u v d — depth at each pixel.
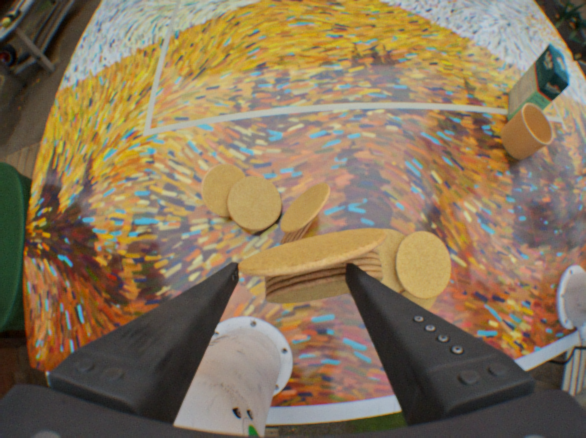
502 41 0.504
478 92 0.465
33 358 0.378
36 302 0.403
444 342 0.060
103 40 0.539
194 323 0.077
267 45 0.497
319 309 0.393
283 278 0.158
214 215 0.427
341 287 0.172
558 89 0.303
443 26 0.508
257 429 0.139
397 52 0.487
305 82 0.473
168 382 0.054
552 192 0.416
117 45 0.528
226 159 0.446
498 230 0.406
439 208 0.418
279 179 0.435
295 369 0.376
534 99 0.361
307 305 0.395
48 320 0.396
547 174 0.425
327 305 0.394
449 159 0.435
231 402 0.132
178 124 0.464
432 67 0.478
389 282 0.297
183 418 0.103
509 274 0.390
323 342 0.383
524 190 0.419
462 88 0.467
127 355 0.053
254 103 0.467
